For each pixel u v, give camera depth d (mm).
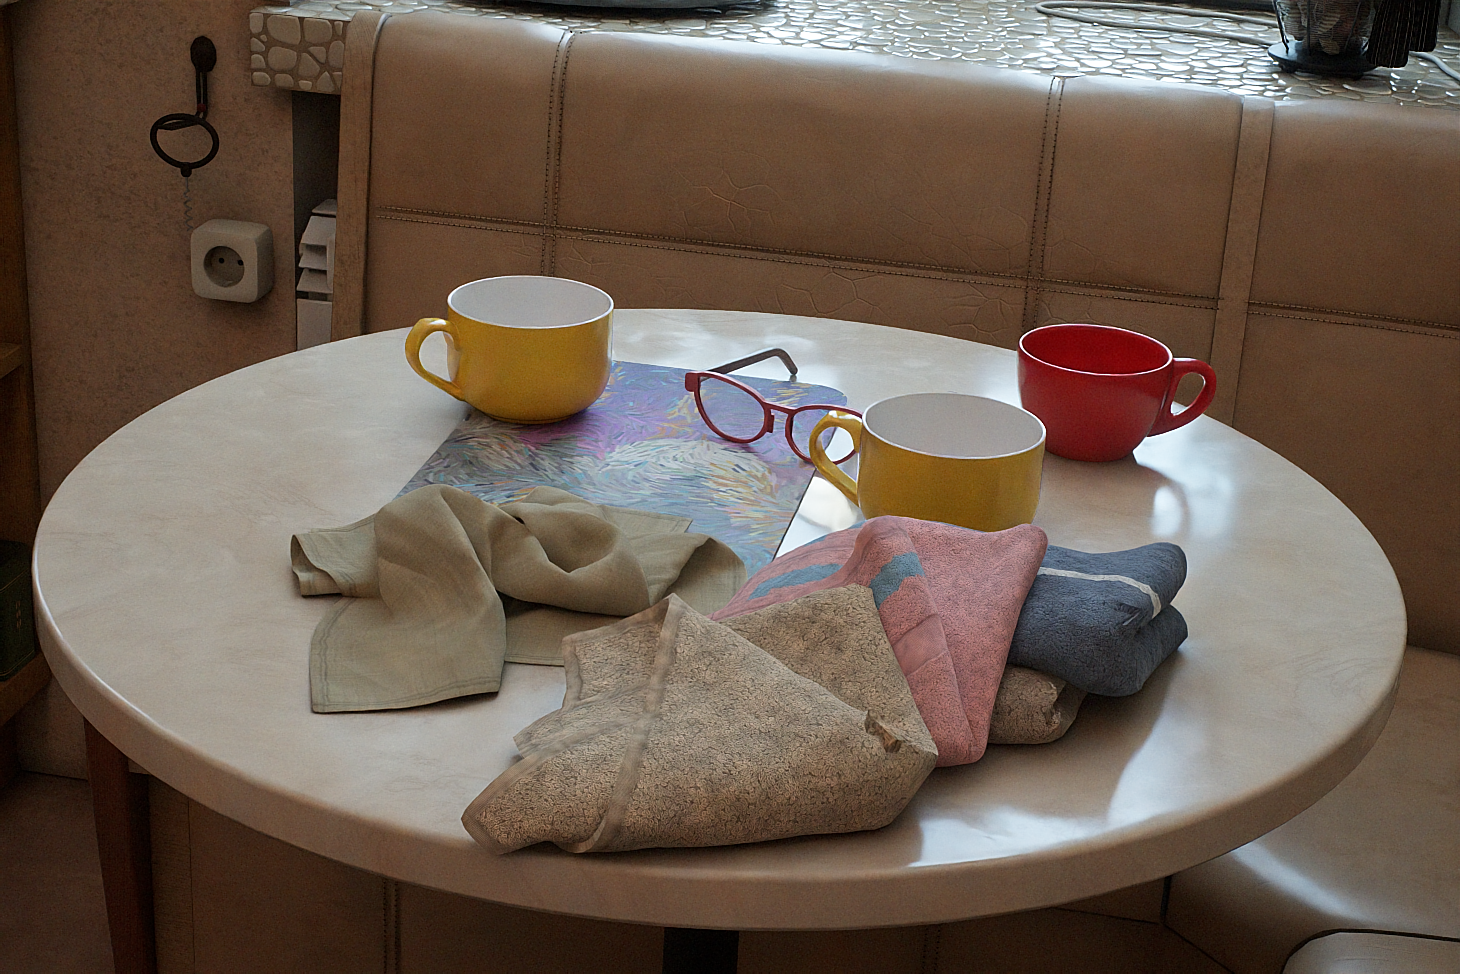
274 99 2264
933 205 2025
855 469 1532
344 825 1120
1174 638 1294
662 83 2046
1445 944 1591
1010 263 2031
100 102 2301
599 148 2069
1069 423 1540
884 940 1802
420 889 1870
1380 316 1979
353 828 1118
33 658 2506
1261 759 1206
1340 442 2008
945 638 1193
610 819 1073
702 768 1090
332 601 1318
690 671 1144
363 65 2094
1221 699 1264
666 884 1087
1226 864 1686
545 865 1092
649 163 2062
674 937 1540
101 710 1221
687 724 1114
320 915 1894
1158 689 1271
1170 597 1267
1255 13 2414
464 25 2088
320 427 1551
